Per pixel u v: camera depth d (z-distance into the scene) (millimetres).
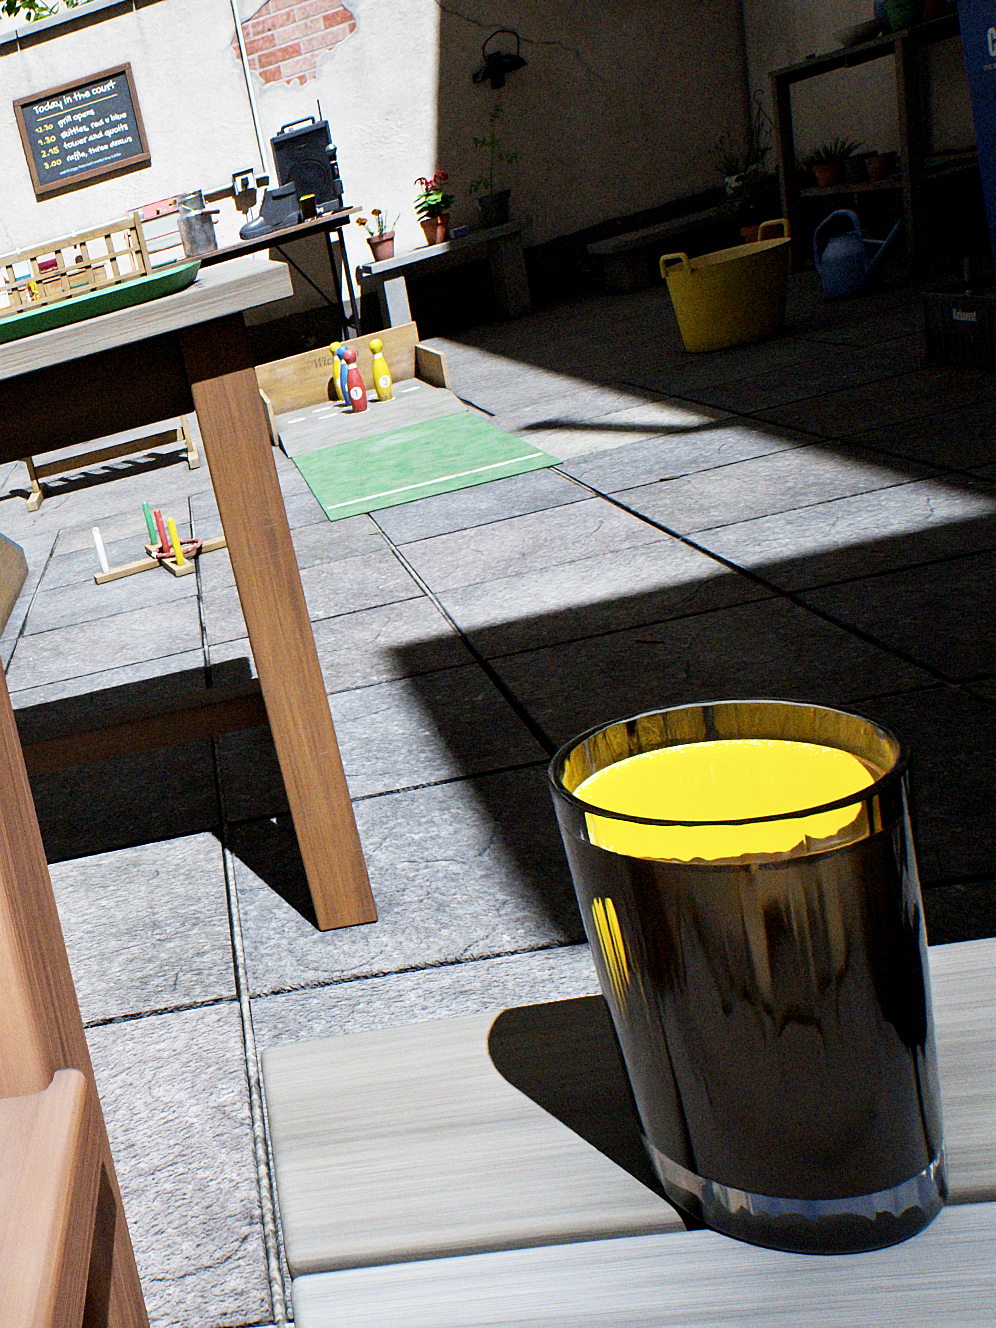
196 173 6992
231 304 1355
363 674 2401
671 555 2560
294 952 1563
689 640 2138
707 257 4536
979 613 1949
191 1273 1131
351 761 2045
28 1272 243
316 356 5480
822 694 1836
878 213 5703
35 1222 255
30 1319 233
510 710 2065
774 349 4135
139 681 2734
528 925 1487
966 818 1468
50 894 329
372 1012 1409
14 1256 248
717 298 4294
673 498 2919
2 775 310
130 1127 1337
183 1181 1240
